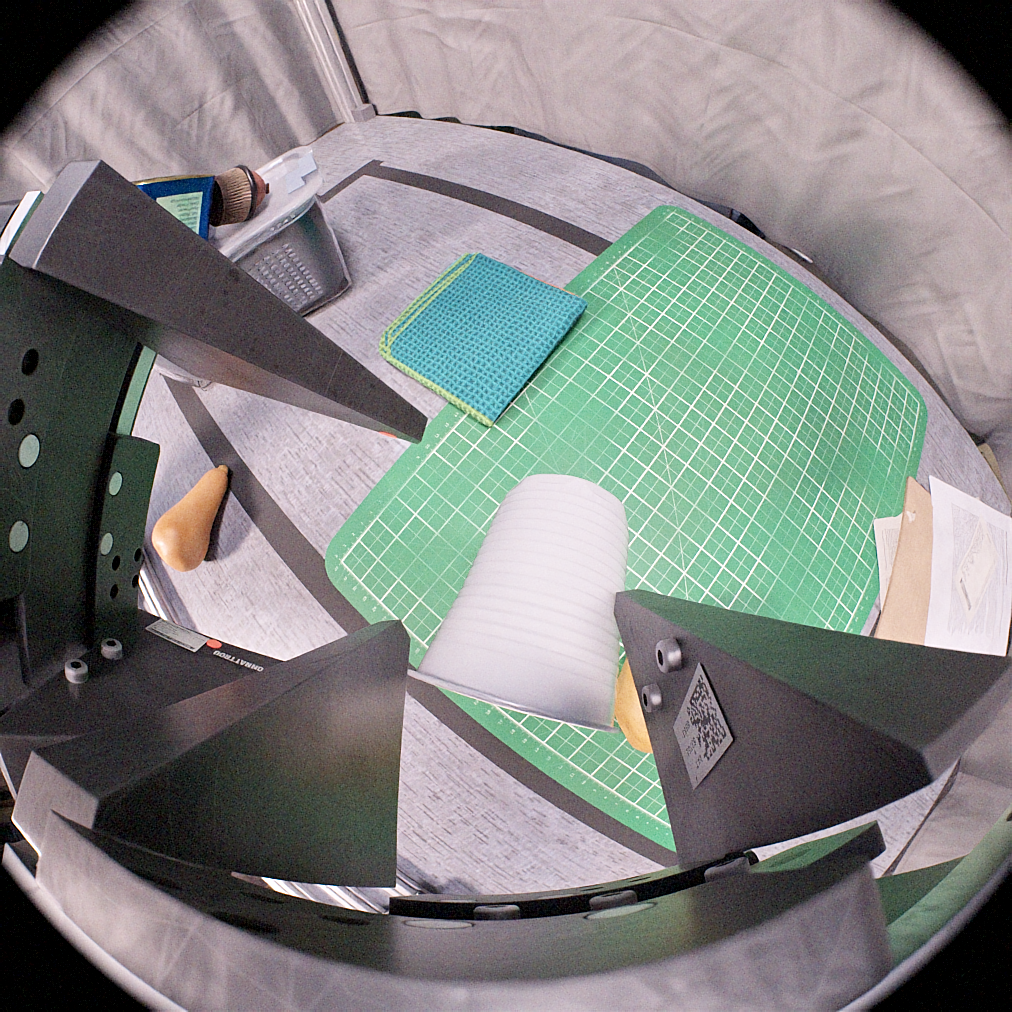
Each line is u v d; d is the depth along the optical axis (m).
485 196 0.426
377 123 0.542
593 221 0.397
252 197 0.247
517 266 0.387
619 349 0.348
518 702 0.087
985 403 0.235
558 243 0.391
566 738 0.275
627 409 0.333
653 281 0.365
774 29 0.123
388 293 0.395
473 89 0.416
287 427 0.367
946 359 0.271
